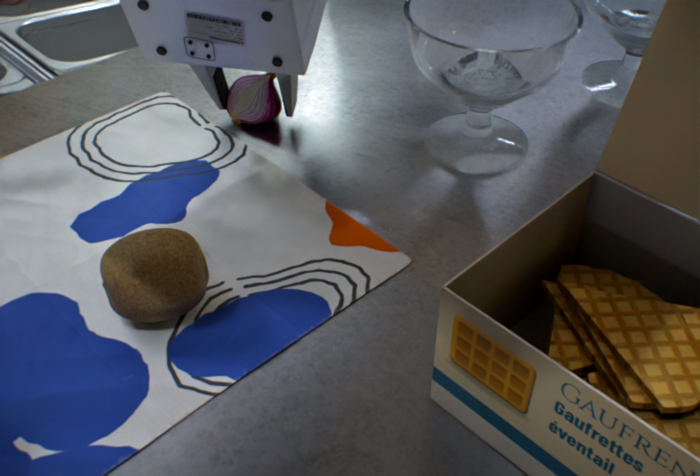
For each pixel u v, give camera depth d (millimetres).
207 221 432
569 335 318
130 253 343
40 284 392
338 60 580
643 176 338
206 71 473
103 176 464
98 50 1069
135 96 537
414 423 331
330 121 515
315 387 345
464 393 317
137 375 348
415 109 527
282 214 438
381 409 336
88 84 550
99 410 333
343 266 405
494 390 300
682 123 323
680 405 278
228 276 398
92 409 334
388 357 359
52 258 407
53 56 1026
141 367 352
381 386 346
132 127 505
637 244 353
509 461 316
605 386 298
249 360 355
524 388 285
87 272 399
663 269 349
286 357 358
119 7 1066
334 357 358
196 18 405
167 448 320
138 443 321
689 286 343
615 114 525
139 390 342
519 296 357
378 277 399
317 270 402
